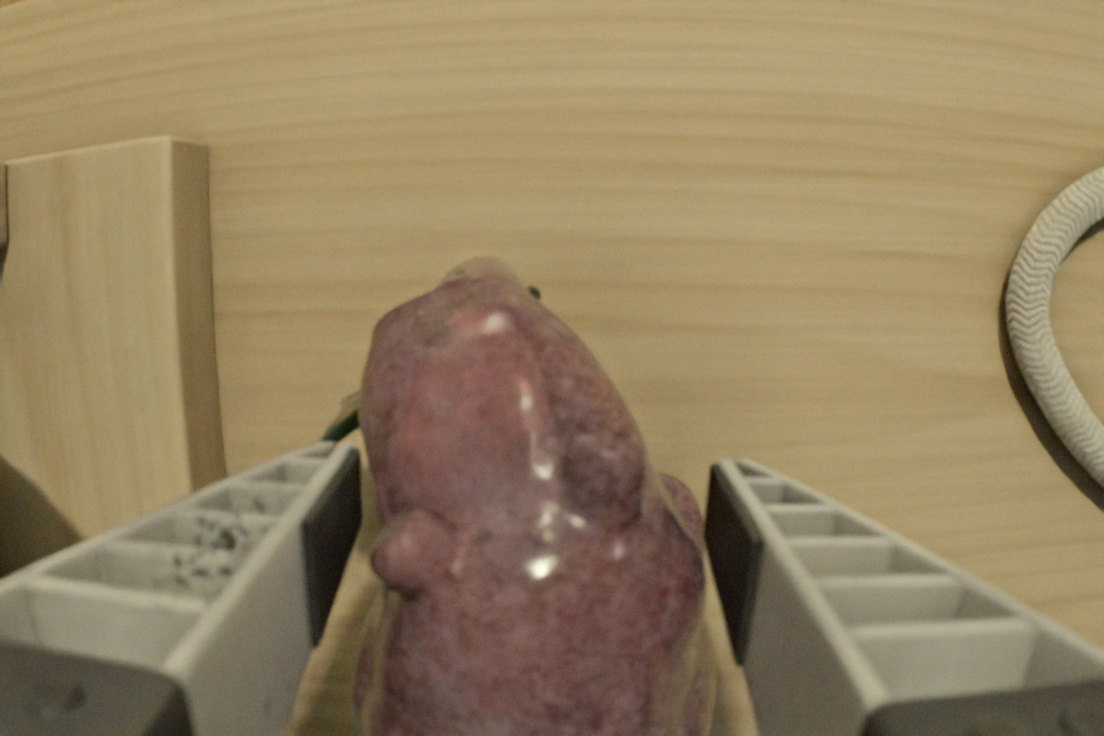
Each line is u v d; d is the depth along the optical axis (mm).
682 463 174
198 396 170
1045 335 155
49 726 51
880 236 164
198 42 170
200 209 170
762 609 94
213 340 177
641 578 105
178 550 83
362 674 119
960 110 158
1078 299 161
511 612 99
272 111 171
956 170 160
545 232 170
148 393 163
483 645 99
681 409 172
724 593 110
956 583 83
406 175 170
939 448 168
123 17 170
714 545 118
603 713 101
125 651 72
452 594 102
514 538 102
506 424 111
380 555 102
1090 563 169
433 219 171
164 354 161
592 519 103
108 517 168
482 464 109
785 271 167
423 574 101
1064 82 155
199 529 93
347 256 174
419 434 114
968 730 56
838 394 169
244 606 75
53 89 174
